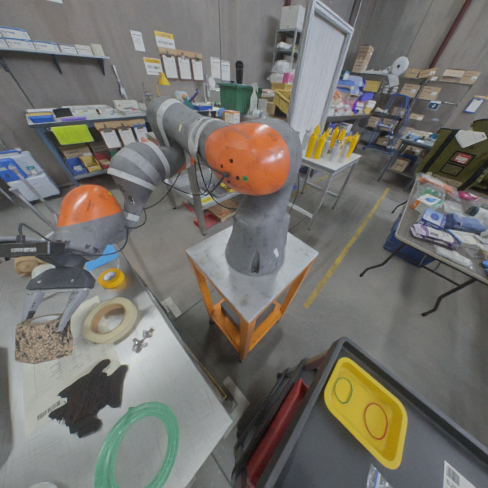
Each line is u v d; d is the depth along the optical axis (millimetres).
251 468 423
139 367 363
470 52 3876
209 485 724
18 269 469
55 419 293
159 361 375
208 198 1733
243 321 512
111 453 273
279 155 321
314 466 301
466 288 1675
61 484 244
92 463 263
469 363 1171
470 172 1518
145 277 1460
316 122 2041
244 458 476
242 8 2879
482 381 1093
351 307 1426
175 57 2611
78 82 2046
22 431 277
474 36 3730
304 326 1282
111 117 1970
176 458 277
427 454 319
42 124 1595
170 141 544
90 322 395
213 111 2936
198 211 1631
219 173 349
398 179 3808
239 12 2881
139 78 2445
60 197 2195
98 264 539
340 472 297
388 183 3559
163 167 523
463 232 1033
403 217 1160
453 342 1273
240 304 510
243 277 579
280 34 3665
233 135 320
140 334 410
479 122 1546
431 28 4083
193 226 1996
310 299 1449
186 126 456
